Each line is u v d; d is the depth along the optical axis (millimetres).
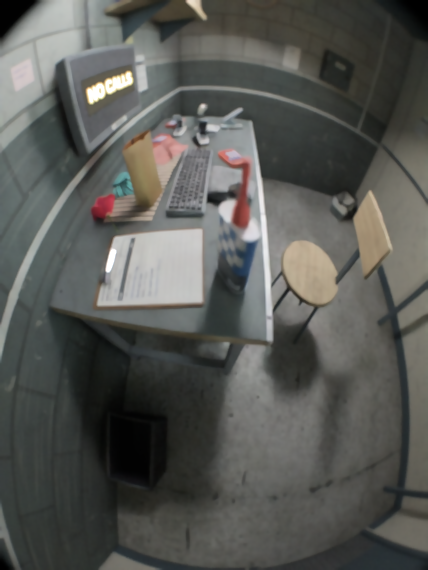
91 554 259
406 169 895
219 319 427
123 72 367
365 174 1565
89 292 435
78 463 455
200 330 414
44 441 309
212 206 586
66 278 449
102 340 754
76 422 506
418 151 667
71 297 424
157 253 490
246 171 247
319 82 948
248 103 1293
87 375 623
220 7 495
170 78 926
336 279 790
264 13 508
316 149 1544
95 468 564
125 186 594
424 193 741
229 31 705
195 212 553
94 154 504
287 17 493
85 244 505
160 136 822
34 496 167
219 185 586
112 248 494
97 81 278
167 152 759
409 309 1042
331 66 731
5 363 217
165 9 266
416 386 827
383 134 1067
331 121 1233
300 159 1693
